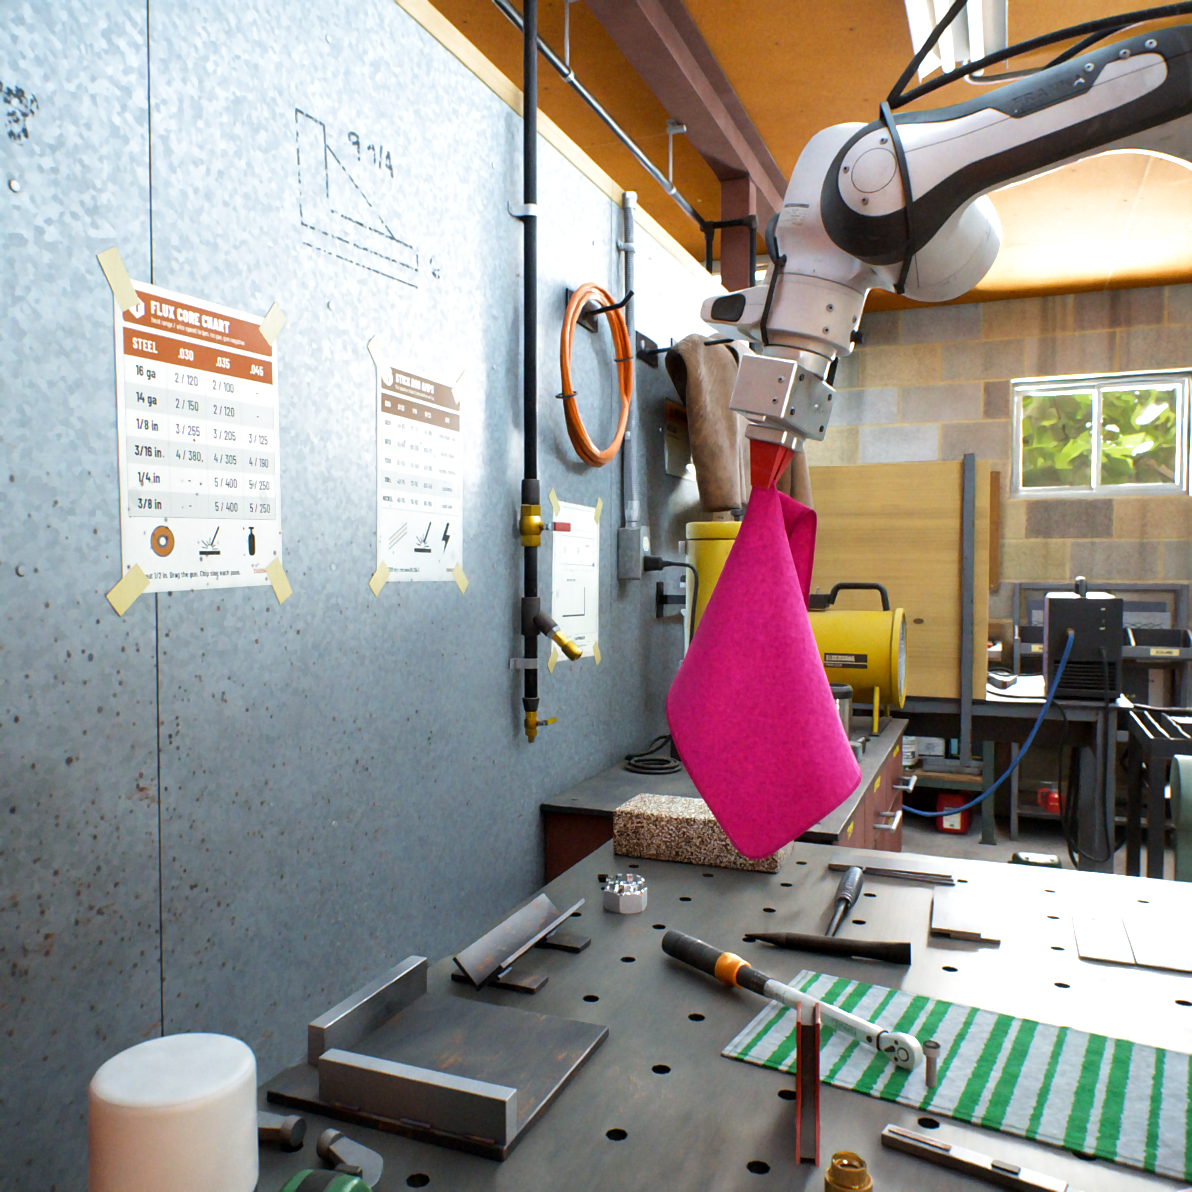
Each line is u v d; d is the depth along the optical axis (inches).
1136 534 195.79
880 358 213.09
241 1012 41.49
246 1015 41.76
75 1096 34.09
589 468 75.16
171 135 37.45
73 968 33.92
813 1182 26.45
